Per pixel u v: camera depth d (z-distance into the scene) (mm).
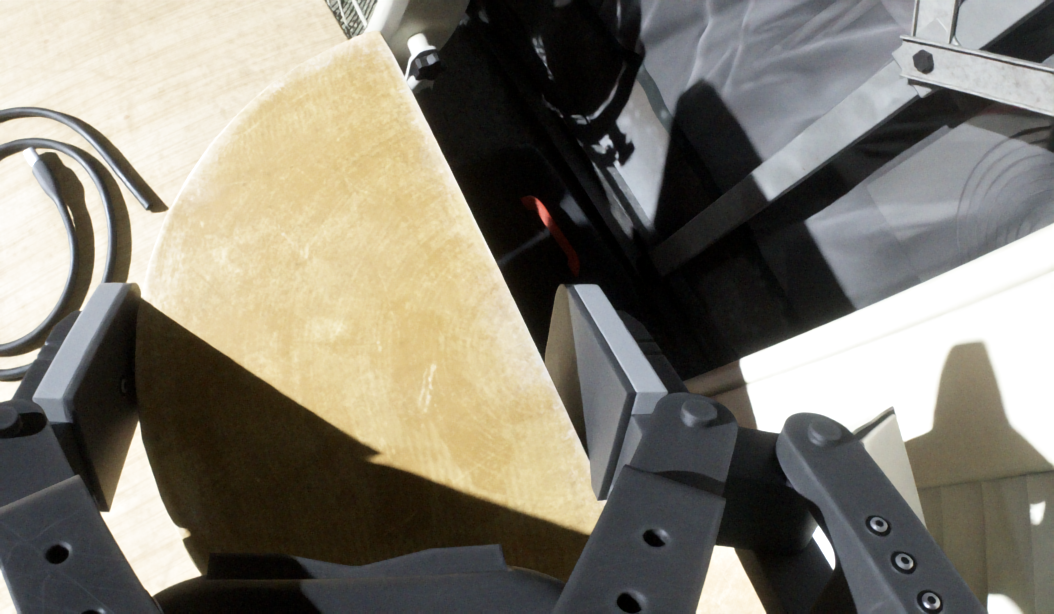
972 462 339
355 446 105
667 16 1544
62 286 327
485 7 1358
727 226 1015
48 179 329
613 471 105
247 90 390
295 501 102
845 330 457
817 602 80
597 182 1335
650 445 85
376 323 109
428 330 111
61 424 79
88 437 83
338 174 113
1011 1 499
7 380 305
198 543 98
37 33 357
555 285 1142
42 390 78
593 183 1335
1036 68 497
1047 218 1107
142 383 102
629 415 99
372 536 103
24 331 314
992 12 520
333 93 117
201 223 108
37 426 71
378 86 118
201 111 378
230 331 106
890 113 686
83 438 82
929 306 381
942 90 1852
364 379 107
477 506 107
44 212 334
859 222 1542
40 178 328
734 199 975
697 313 1328
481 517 107
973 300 350
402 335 110
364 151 115
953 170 1261
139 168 358
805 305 1417
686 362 1274
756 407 557
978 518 340
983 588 328
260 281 108
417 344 110
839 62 1704
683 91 1484
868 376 432
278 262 109
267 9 409
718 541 96
